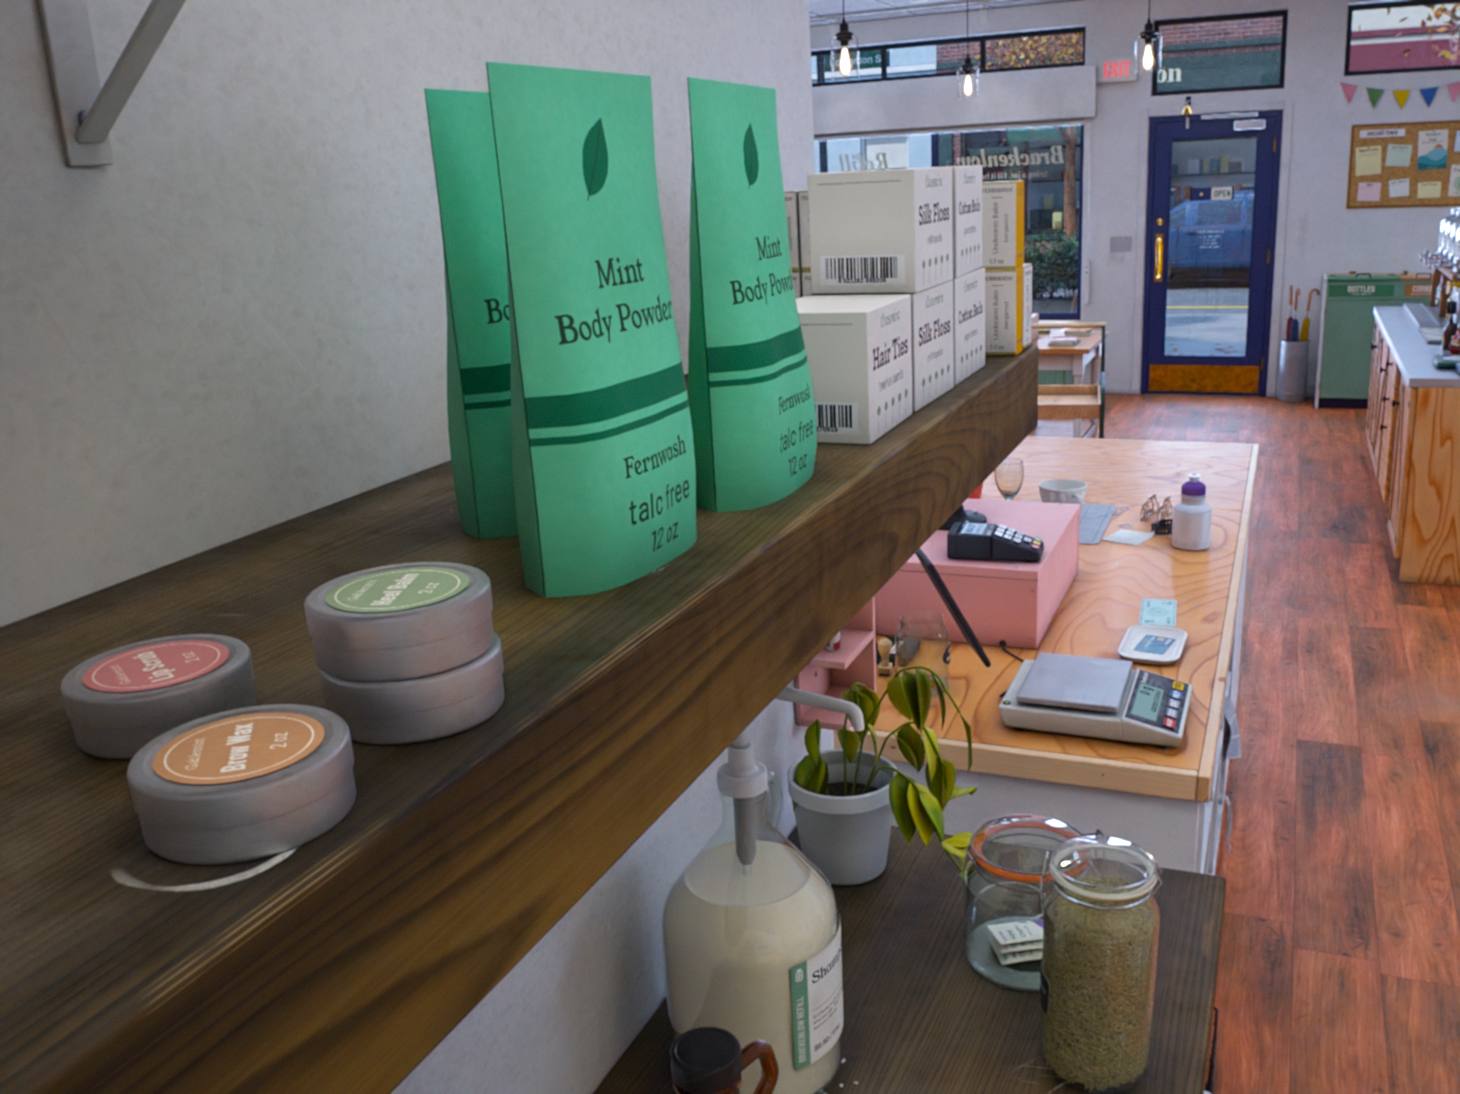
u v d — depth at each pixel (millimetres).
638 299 602
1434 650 4687
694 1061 764
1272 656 4724
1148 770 1796
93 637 563
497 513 687
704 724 593
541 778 462
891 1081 1161
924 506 933
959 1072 1168
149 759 378
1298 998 2797
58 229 603
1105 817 1857
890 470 846
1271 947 2986
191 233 678
